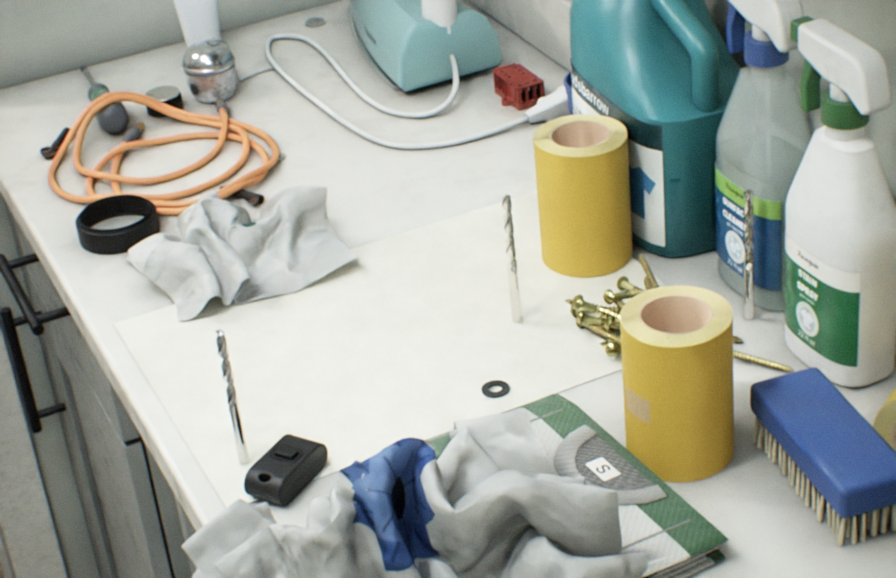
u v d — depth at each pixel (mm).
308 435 1322
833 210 1251
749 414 1297
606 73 1477
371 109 1806
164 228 1625
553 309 1444
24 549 2206
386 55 1839
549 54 1870
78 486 2196
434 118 1775
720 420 1219
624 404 1245
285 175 1695
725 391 1212
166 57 1971
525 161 1676
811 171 1267
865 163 1236
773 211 1362
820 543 1167
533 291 1471
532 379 1360
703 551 1145
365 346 1421
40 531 2205
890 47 1343
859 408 1292
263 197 1647
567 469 1225
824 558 1154
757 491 1219
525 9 1892
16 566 2212
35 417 2043
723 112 1436
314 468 1273
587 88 1520
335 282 1512
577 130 1479
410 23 1803
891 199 1252
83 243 1599
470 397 1346
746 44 1335
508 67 1805
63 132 1802
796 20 1256
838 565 1147
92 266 1575
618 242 1474
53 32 1939
